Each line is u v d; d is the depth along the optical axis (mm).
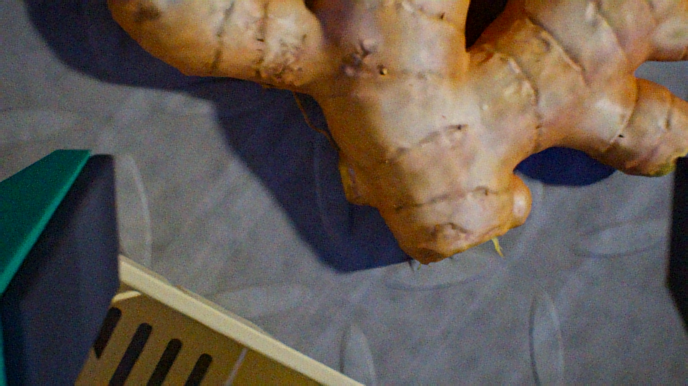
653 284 349
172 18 296
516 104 312
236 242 326
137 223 321
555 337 345
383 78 301
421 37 300
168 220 322
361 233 332
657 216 348
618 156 324
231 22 298
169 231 322
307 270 330
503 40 315
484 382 342
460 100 308
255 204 326
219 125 323
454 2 304
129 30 303
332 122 310
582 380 347
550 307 344
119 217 320
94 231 115
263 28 301
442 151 307
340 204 331
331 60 304
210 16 297
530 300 343
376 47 300
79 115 316
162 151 321
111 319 321
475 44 319
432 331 338
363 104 303
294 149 327
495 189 314
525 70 312
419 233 314
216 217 325
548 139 319
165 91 320
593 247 345
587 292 346
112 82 317
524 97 312
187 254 324
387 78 301
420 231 314
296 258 329
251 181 326
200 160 323
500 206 315
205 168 323
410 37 300
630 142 322
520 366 343
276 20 301
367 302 334
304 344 331
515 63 312
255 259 327
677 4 320
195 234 324
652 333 350
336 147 329
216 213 324
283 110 326
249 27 299
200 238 324
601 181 344
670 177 348
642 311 349
